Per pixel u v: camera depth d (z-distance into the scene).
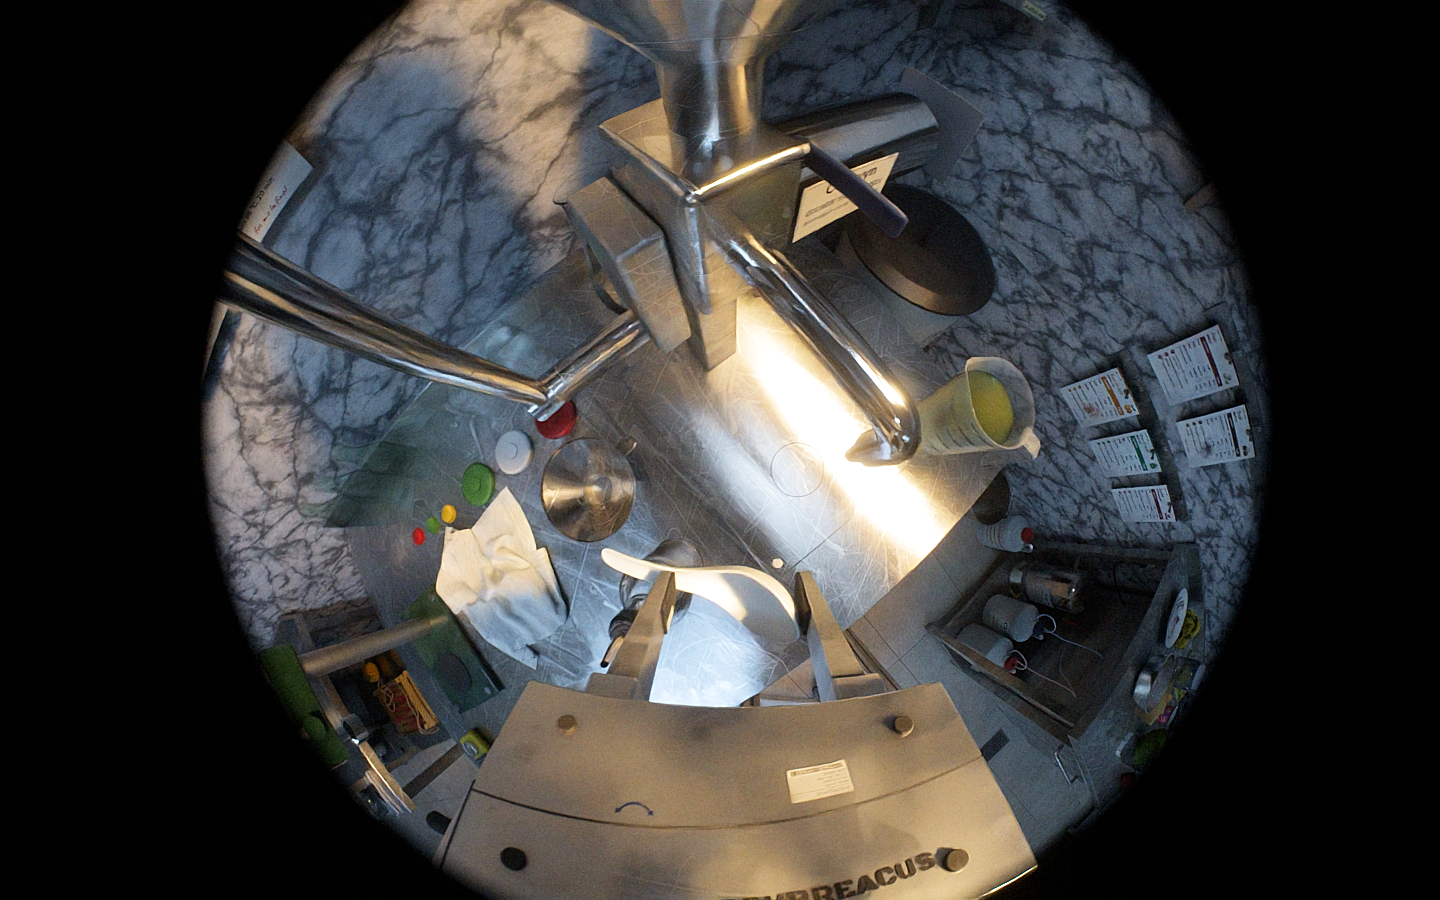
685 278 0.171
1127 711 0.302
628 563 0.182
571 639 0.388
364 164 0.134
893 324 0.482
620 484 0.397
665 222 0.135
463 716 0.343
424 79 0.115
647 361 0.455
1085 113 0.239
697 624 0.398
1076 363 0.620
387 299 0.265
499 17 0.110
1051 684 0.655
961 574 1.240
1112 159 0.256
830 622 0.130
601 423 0.448
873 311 0.486
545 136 0.262
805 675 1.163
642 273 0.157
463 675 0.350
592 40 0.187
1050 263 0.542
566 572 0.408
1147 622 0.373
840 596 0.406
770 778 0.054
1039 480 0.964
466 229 0.289
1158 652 0.330
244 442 0.141
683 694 0.376
